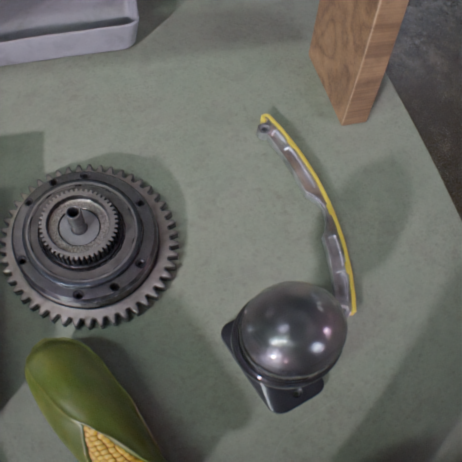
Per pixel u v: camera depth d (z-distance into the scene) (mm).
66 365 261
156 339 330
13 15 569
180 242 388
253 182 430
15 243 352
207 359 321
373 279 366
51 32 548
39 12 573
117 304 339
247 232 396
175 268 368
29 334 323
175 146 453
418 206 413
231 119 477
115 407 248
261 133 455
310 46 529
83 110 477
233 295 358
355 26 416
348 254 383
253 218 405
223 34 558
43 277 335
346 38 438
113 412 244
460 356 311
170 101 489
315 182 421
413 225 400
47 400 244
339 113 474
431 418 276
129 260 347
